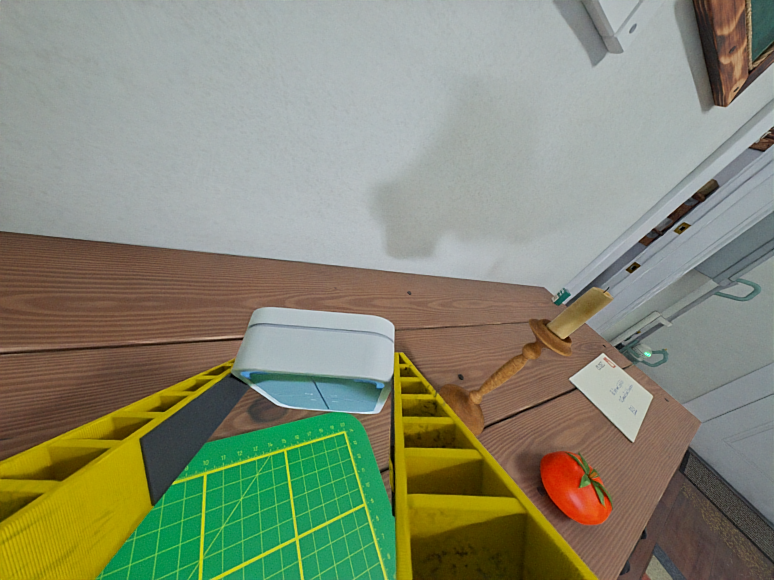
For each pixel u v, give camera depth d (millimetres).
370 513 187
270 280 328
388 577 166
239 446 185
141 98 213
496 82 318
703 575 1229
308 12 217
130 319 222
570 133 422
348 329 97
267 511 166
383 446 231
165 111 224
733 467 1869
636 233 775
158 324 228
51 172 222
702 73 446
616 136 470
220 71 220
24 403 160
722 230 1251
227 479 169
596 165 505
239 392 104
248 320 270
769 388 1767
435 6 246
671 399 570
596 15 297
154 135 231
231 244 327
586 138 444
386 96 281
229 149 259
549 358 480
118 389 184
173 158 247
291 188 309
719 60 412
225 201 290
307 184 313
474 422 282
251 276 319
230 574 141
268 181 293
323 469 195
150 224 277
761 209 1172
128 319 221
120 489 60
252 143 263
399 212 396
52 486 51
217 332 246
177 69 210
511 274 678
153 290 251
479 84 311
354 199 351
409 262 485
